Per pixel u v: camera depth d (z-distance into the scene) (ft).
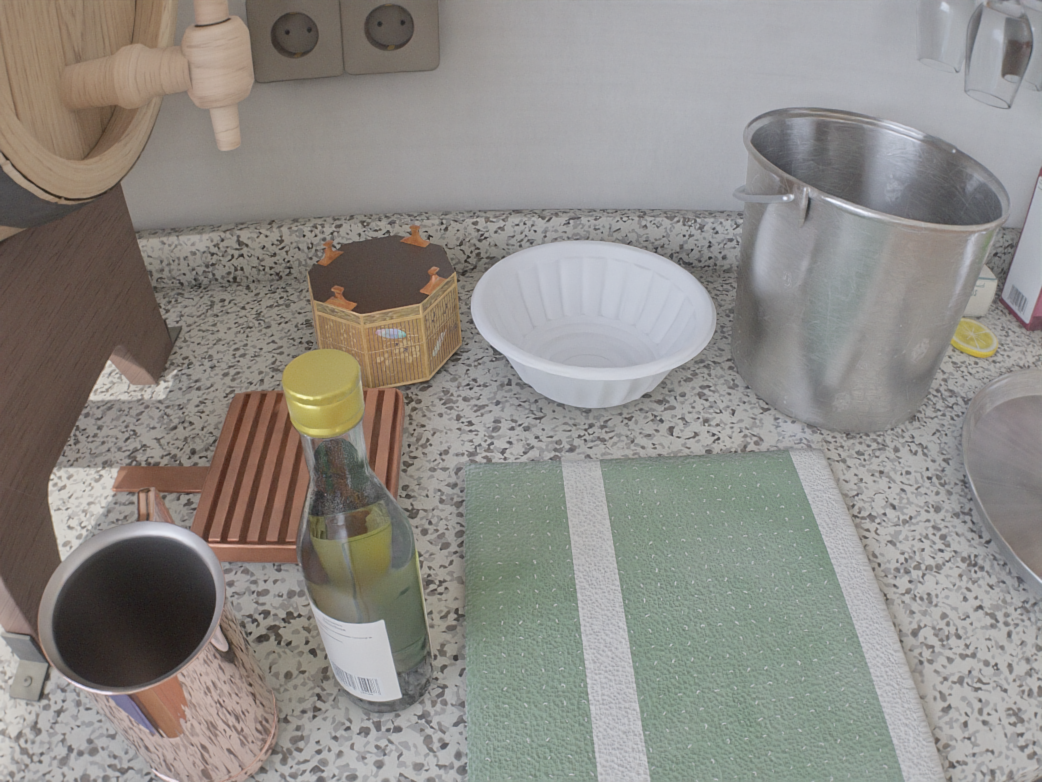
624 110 2.170
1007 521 1.610
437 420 1.887
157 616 1.210
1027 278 2.211
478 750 1.201
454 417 1.896
